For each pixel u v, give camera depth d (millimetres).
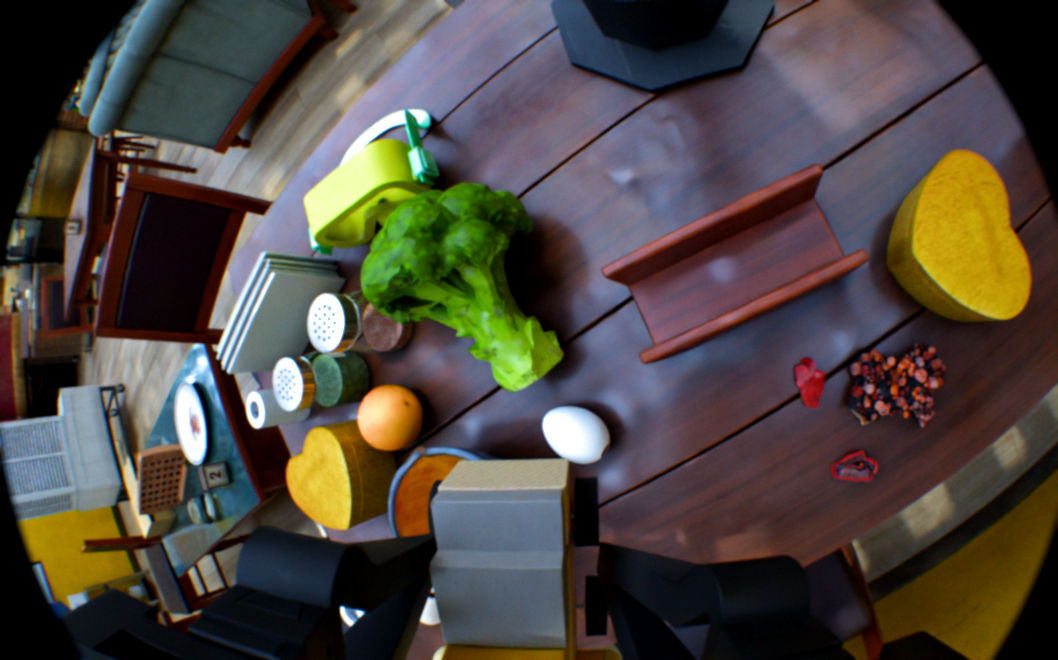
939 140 260
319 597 67
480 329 372
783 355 341
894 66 267
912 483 294
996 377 255
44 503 1874
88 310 3585
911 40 252
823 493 329
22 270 2871
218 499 1247
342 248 526
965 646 469
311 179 551
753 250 336
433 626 506
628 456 399
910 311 292
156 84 1169
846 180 306
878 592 843
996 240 199
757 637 64
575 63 384
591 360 408
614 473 405
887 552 896
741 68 328
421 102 470
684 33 326
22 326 2924
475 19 437
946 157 211
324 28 1485
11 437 1715
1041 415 683
